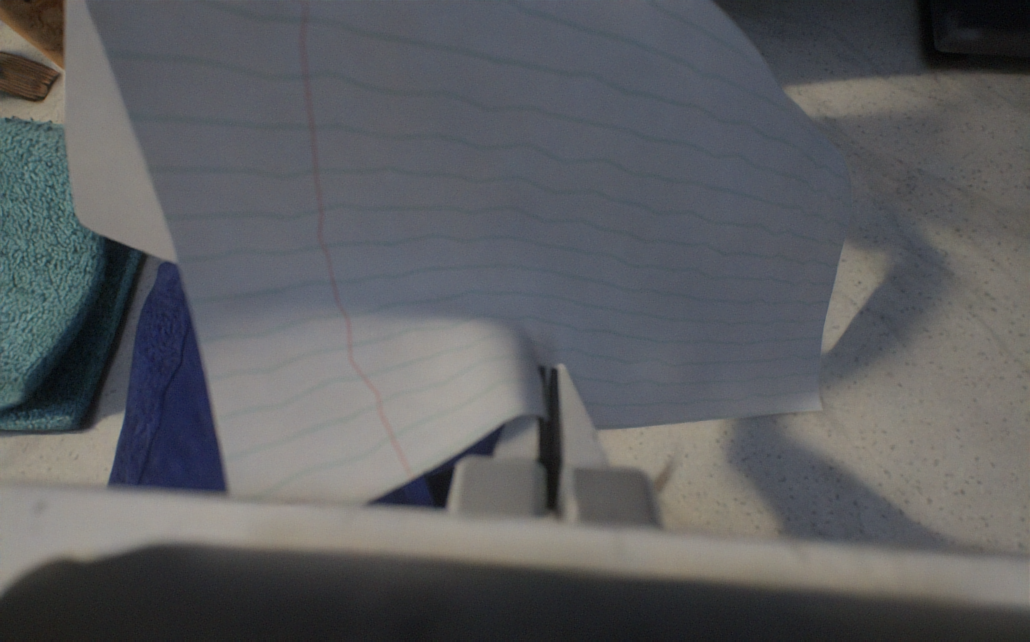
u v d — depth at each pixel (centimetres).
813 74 21.1
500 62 7.1
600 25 7.3
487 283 10.1
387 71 6.7
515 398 7.6
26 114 24.5
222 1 5.4
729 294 12.1
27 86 24.3
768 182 10.6
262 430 6.5
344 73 6.5
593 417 12.2
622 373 12.3
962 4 19.2
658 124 8.6
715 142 9.4
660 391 13.0
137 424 15.2
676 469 16.1
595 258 10.5
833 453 15.8
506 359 8.5
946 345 16.7
